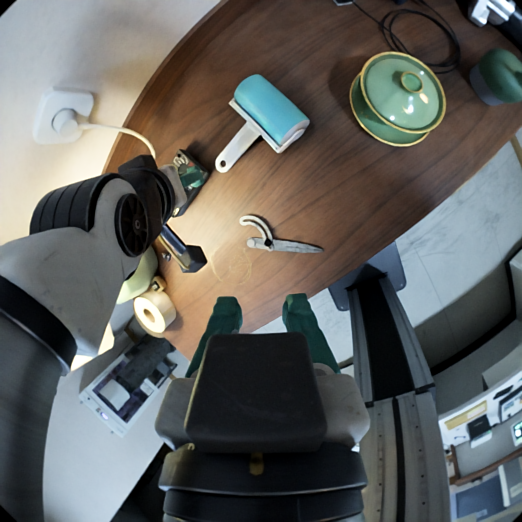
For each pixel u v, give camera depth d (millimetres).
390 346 540
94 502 594
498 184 690
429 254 1020
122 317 1629
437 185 221
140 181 129
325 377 68
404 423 306
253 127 254
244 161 295
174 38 182
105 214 79
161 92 264
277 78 231
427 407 302
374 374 486
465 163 191
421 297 1124
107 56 136
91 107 177
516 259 680
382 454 267
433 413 279
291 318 127
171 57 206
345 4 139
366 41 167
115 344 2030
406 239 1042
